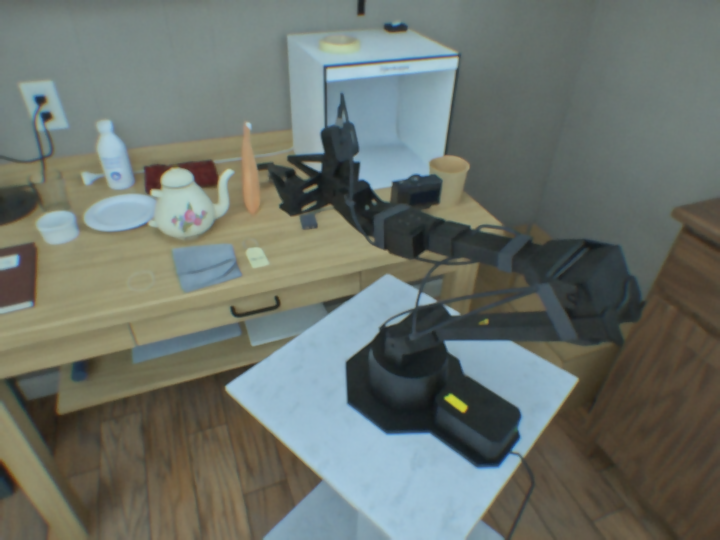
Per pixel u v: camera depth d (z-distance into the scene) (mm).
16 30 1102
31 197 1194
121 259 1038
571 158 1852
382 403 801
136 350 1404
